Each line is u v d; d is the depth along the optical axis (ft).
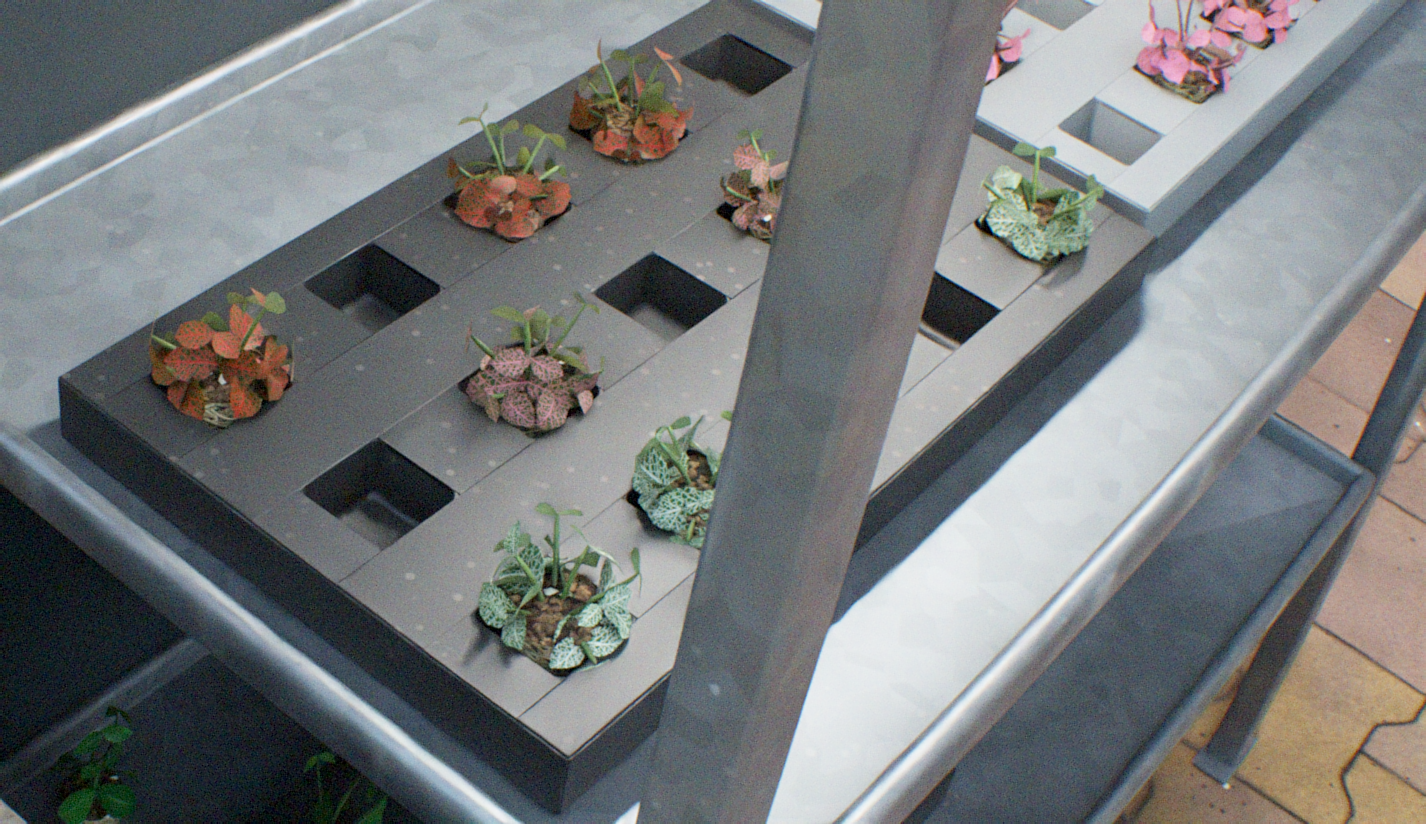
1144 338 2.833
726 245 2.752
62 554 3.440
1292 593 4.112
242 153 3.010
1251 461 4.433
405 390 2.515
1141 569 4.176
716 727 1.627
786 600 1.501
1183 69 3.113
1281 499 4.350
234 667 2.329
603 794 2.229
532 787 2.203
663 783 1.712
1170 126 3.041
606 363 2.570
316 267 2.671
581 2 3.358
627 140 2.878
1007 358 2.623
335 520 2.355
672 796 1.712
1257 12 3.248
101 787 3.466
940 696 2.349
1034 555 2.517
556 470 2.431
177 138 3.029
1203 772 5.061
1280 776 5.059
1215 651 4.022
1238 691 4.932
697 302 2.722
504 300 2.645
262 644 2.279
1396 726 5.191
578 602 2.256
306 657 2.274
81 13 2.805
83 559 3.493
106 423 2.469
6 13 2.700
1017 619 2.440
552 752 2.145
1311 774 5.066
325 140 3.043
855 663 2.379
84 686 3.700
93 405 2.473
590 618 2.177
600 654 2.225
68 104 2.883
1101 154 2.971
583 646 2.221
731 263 2.726
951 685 2.361
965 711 2.257
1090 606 2.411
